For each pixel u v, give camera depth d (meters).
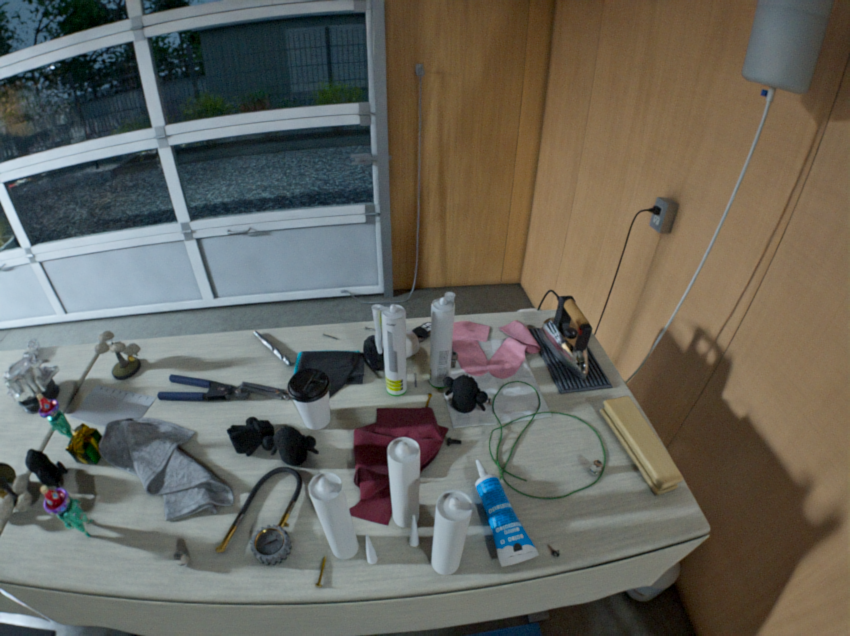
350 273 2.779
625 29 1.350
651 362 1.521
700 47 1.006
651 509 0.740
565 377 1.028
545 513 0.751
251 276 2.700
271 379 1.042
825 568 0.719
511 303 2.817
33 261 2.336
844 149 0.646
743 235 1.003
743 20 0.820
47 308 2.608
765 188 0.897
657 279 1.444
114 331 2.603
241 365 1.082
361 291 2.855
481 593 0.666
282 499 0.778
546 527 0.728
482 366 1.071
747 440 1.029
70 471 0.790
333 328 1.206
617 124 1.554
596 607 1.302
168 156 2.103
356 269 2.765
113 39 1.645
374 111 2.119
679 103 1.166
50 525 0.680
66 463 0.805
